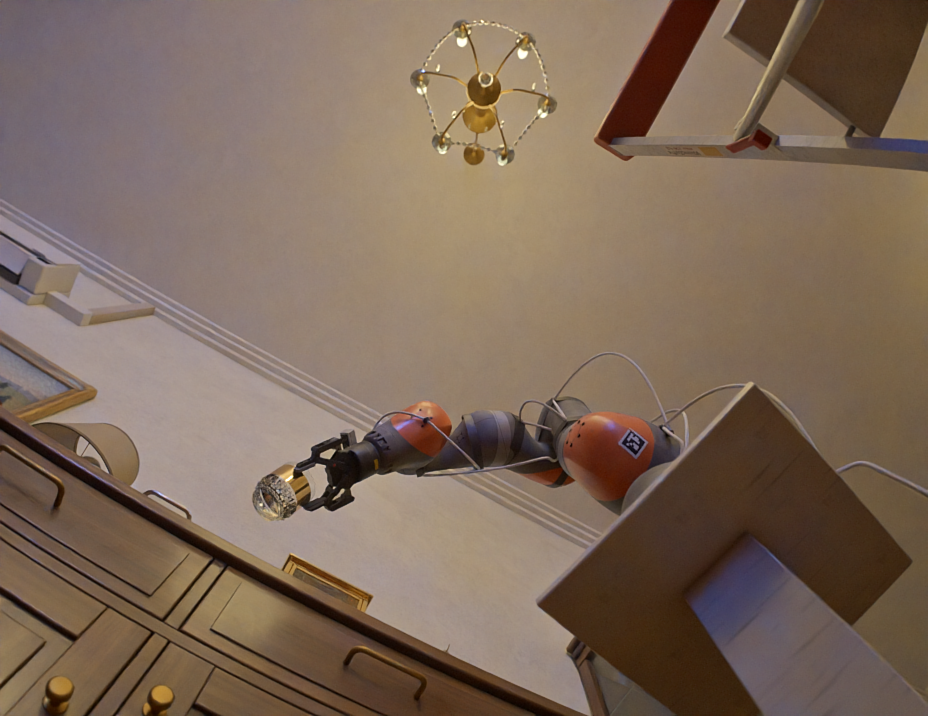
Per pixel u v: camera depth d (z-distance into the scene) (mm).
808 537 553
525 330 3038
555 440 1184
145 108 2845
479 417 1229
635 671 578
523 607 2129
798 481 542
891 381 3080
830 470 540
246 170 2903
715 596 521
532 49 2799
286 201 2930
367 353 3062
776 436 534
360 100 2845
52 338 2055
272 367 3000
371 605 1653
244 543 1603
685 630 570
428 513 2478
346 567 1769
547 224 2946
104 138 2870
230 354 2943
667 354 3058
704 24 1070
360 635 763
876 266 2970
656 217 2937
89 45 2783
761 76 2808
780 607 448
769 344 3047
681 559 556
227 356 2945
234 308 3023
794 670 393
